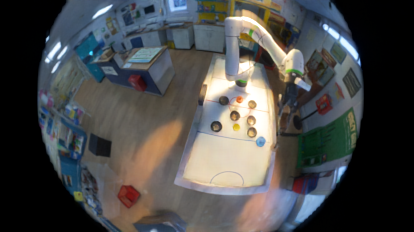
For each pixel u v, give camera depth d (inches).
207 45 96.21
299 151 35.76
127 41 105.89
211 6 66.05
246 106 32.01
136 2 63.47
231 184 17.94
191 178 19.76
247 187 15.72
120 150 45.65
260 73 41.76
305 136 40.59
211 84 38.01
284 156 39.76
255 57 84.99
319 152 17.61
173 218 18.36
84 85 93.61
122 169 37.46
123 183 30.78
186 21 89.95
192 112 63.73
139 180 35.52
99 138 36.14
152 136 54.13
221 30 77.13
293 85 11.19
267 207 18.39
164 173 40.95
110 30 81.76
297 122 50.47
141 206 22.33
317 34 23.06
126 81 66.48
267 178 16.01
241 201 27.62
